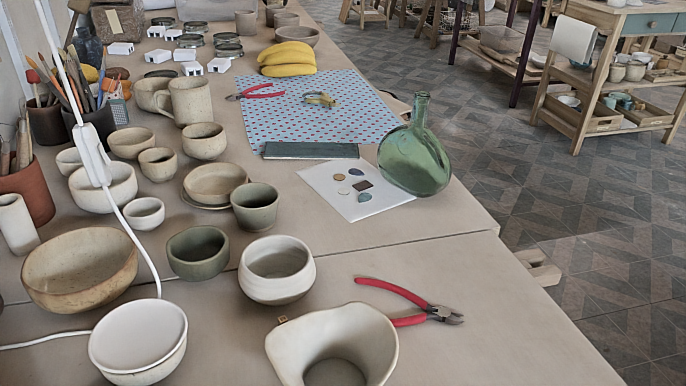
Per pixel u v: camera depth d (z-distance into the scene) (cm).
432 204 84.9
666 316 177.3
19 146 71.3
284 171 92.7
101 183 47.5
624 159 283.1
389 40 486.2
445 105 344.1
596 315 176.4
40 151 95.9
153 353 50.1
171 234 75.0
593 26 250.3
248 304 63.1
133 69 138.9
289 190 87.0
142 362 49.1
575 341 59.9
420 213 82.4
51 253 65.0
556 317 63.2
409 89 369.0
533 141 299.2
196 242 70.1
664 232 222.2
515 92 337.5
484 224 80.3
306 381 53.0
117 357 49.5
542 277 73.6
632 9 236.9
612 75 267.7
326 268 69.6
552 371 56.0
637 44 436.6
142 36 168.3
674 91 387.9
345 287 66.5
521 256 77.4
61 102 88.9
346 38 486.6
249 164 94.5
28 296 62.9
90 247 68.3
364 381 53.2
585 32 254.5
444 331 60.5
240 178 87.5
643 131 318.4
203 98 103.9
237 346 57.3
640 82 272.5
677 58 402.6
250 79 135.2
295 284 59.7
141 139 97.7
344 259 71.5
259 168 93.3
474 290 66.9
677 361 160.1
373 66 413.3
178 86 107.1
